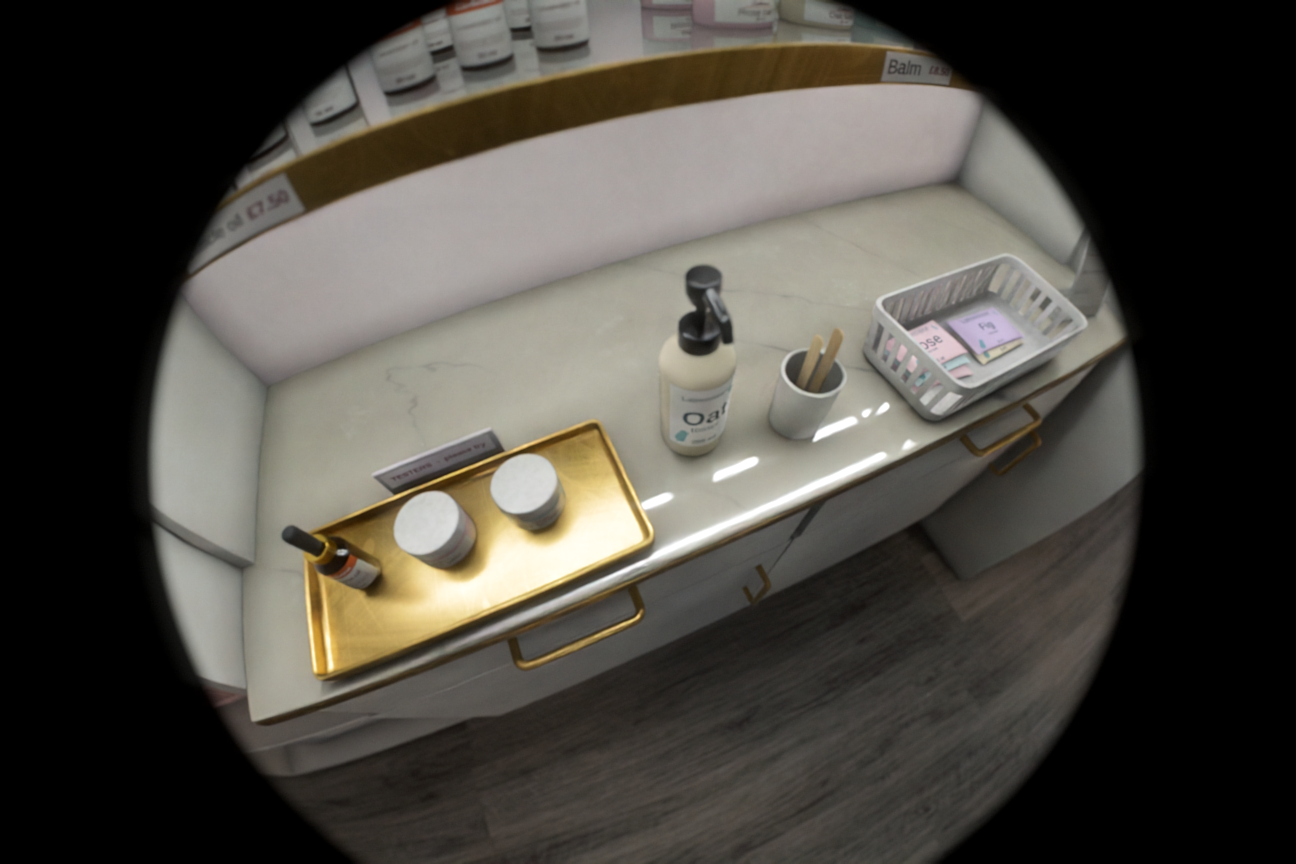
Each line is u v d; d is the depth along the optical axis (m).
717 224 0.583
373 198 0.389
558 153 0.430
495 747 0.921
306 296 0.434
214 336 0.409
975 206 0.629
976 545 0.965
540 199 0.463
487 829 0.835
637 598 0.425
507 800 0.865
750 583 0.718
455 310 0.532
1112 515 1.103
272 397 0.485
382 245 0.430
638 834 0.826
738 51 0.205
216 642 0.305
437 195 0.415
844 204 0.627
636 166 0.474
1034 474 0.760
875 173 0.604
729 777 0.874
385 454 0.433
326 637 0.336
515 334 0.510
